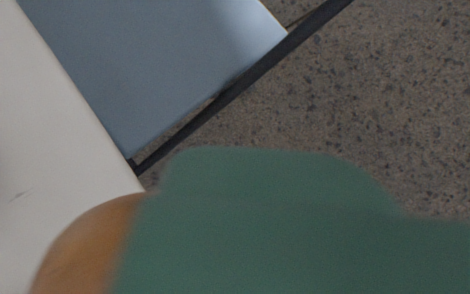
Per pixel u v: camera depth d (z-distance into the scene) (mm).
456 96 890
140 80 612
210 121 1026
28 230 355
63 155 352
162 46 608
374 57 937
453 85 892
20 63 365
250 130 1002
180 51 601
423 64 909
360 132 937
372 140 929
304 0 983
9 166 361
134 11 620
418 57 913
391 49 928
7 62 367
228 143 1013
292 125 978
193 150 54
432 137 897
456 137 885
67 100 354
